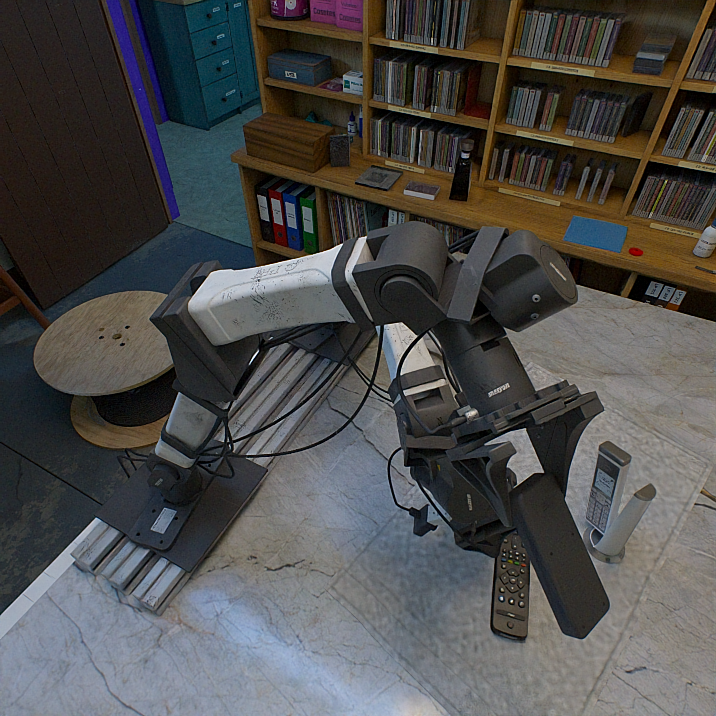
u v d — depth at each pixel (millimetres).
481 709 673
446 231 1744
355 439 976
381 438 978
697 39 1252
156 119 4190
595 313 1237
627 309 1248
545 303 396
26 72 2132
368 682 697
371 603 764
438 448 641
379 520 860
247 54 4207
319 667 709
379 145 1855
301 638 734
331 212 1940
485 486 459
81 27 2274
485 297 410
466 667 706
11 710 679
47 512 1796
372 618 749
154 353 1867
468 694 685
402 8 1562
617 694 690
